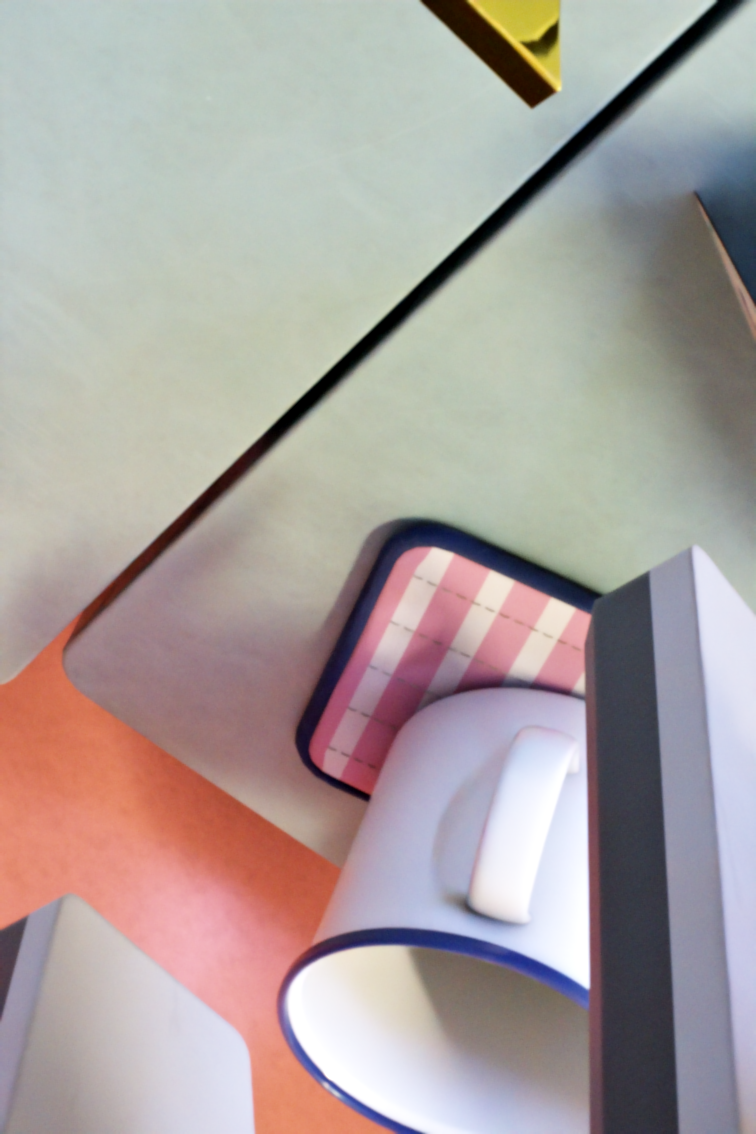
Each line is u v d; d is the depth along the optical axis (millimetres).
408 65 449
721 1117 102
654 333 478
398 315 504
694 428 493
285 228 488
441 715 562
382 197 475
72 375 539
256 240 493
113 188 494
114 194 496
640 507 514
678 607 137
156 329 520
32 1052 147
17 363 541
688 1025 109
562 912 516
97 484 563
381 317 499
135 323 521
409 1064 574
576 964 510
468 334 494
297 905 714
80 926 159
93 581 589
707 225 455
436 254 481
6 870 664
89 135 486
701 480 503
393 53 448
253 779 627
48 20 467
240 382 524
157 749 712
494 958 501
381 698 579
